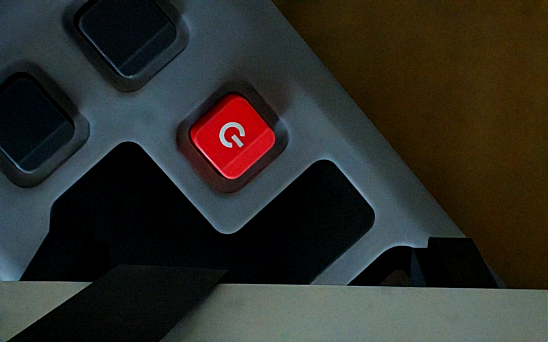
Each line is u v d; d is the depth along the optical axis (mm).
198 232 224
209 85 219
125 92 216
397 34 252
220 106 220
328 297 121
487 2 255
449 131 258
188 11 216
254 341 108
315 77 224
